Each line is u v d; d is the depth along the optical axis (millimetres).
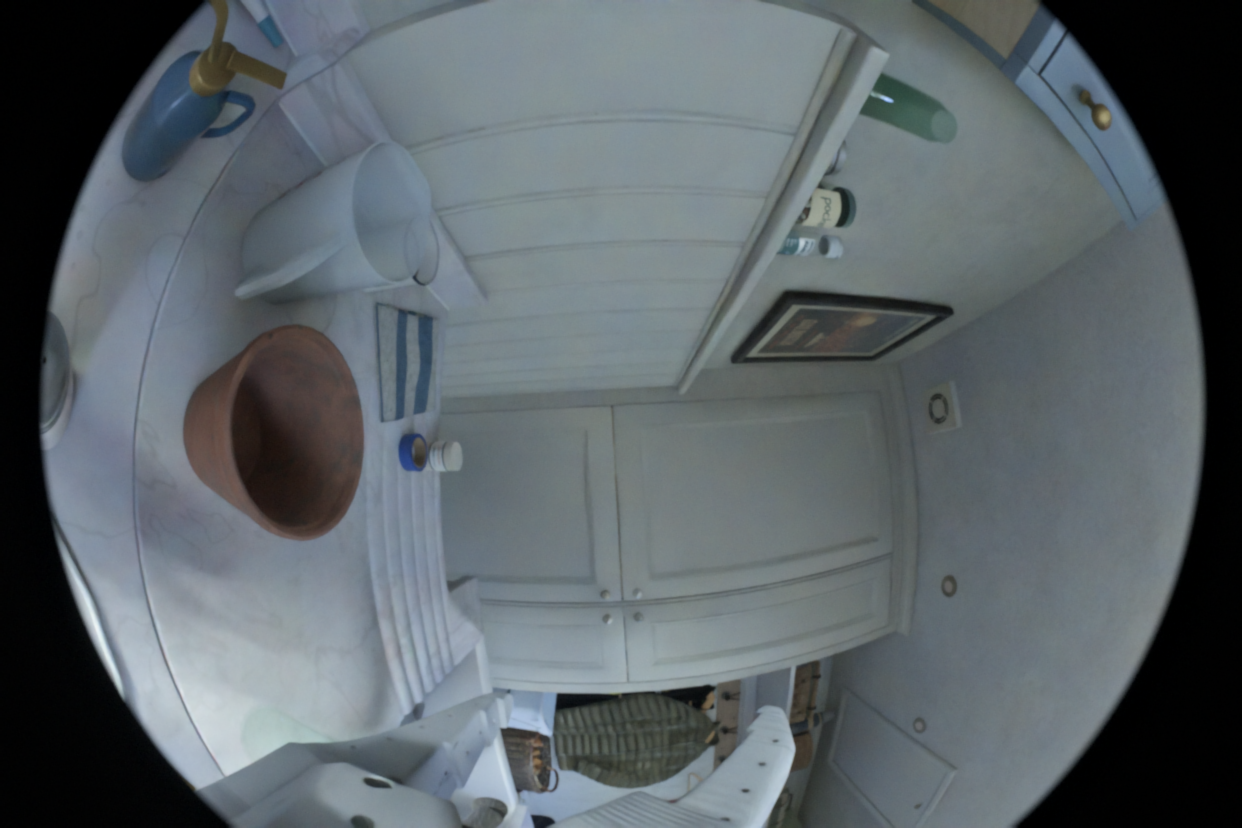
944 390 1003
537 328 778
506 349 881
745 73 226
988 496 786
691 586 1167
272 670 138
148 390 84
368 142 235
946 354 1010
